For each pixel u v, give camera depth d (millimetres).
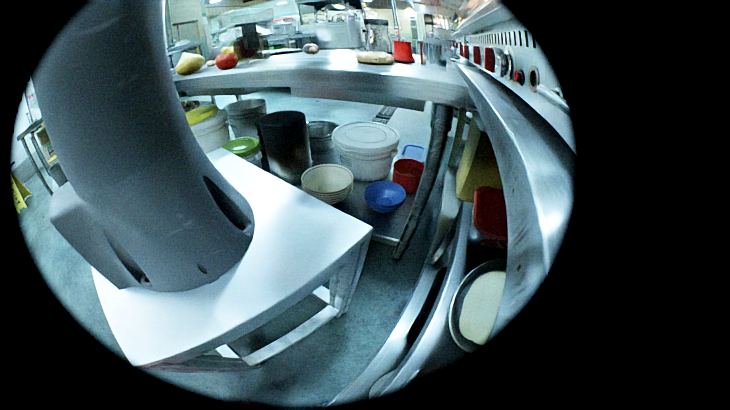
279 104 2420
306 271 235
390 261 727
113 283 189
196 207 218
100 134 126
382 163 858
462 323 176
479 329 145
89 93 102
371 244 822
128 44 105
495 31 217
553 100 62
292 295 215
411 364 146
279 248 269
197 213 218
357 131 928
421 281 503
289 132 803
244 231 282
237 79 545
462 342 144
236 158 471
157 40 132
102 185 148
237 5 7327
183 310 188
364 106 2132
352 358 411
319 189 836
